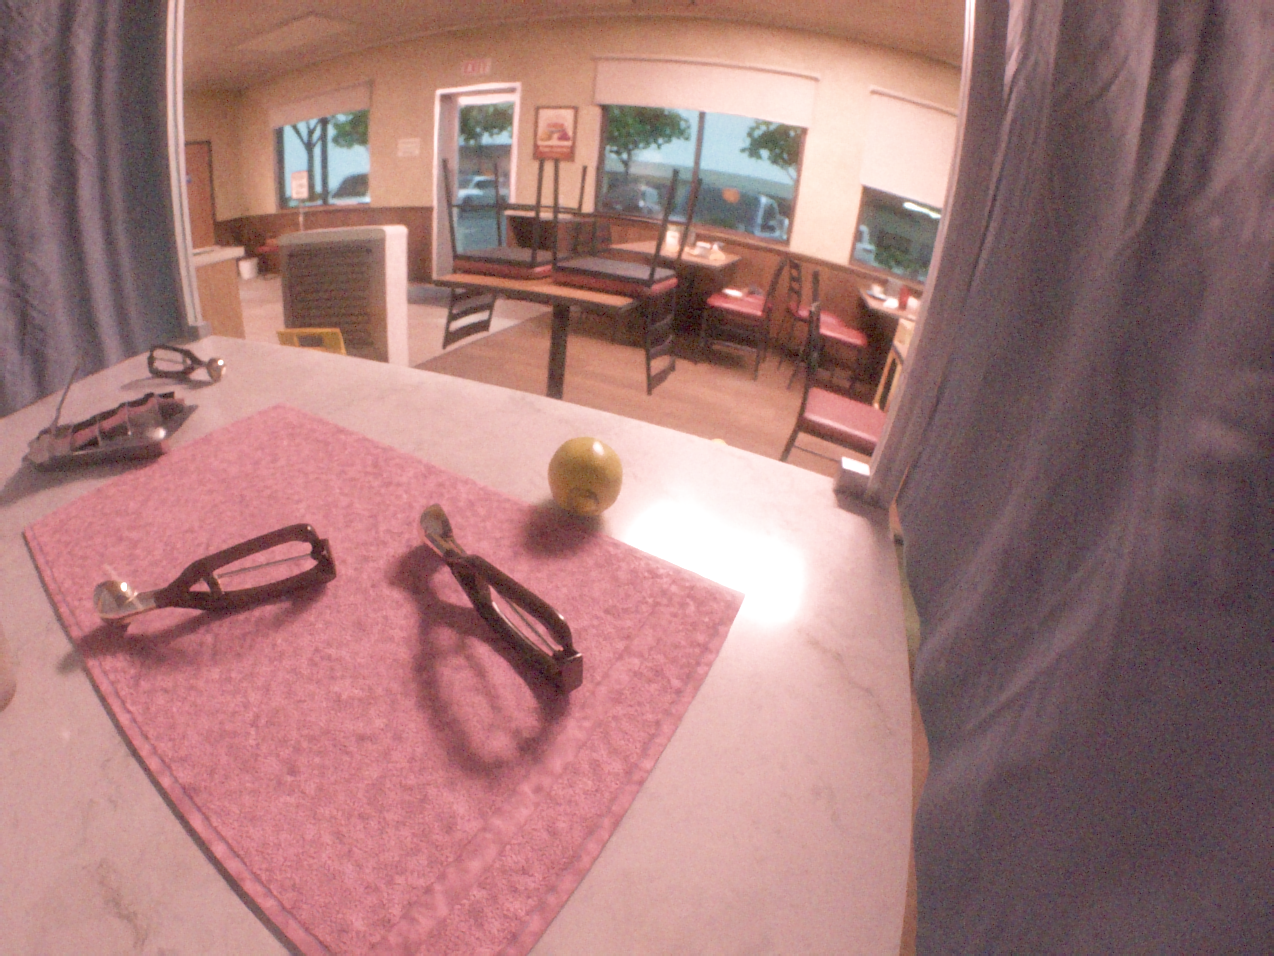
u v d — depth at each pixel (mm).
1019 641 248
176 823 257
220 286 1957
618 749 329
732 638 419
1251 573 74
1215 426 96
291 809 277
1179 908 60
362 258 2304
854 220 3376
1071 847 131
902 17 1927
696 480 625
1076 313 226
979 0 242
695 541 525
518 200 4623
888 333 3693
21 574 412
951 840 225
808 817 289
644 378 3277
